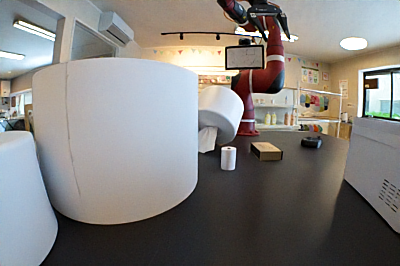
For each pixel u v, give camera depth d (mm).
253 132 977
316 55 3354
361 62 2527
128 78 198
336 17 1566
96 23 1711
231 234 210
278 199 294
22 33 1486
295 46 3069
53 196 205
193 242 196
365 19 1310
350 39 1951
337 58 3183
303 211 245
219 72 3699
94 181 197
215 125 663
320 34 2232
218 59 3667
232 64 989
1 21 930
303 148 670
